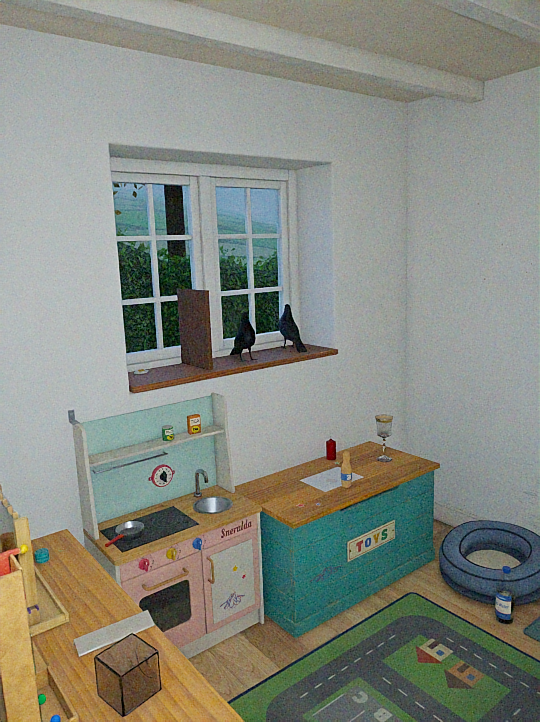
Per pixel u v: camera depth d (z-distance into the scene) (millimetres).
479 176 2698
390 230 2994
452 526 3094
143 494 2260
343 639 2228
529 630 2242
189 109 2205
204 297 2380
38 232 1923
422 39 2046
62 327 2011
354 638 2232
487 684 1975
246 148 2386
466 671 2038
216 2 1680
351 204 2797
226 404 2340
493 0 1606
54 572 1371
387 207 2958
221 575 2178
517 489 2771
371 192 2872
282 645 2214
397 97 2838
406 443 3289
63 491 2088
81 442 1998
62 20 1768
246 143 2383
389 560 2571
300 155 2566
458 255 2847
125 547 1965
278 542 2263
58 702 954
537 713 1846
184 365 2559
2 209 1846
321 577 2307
